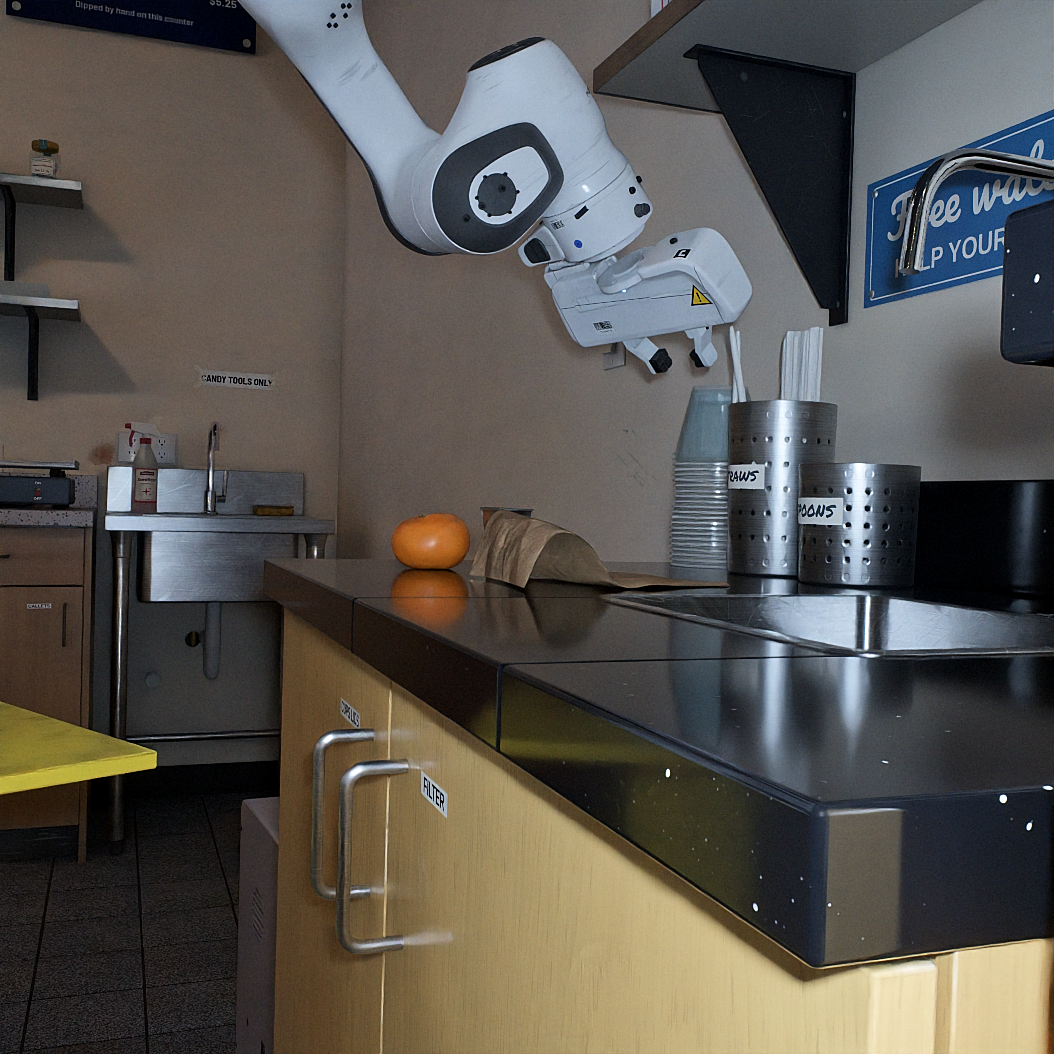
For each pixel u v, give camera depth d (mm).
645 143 1577
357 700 764
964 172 973
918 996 248
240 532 3036
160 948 2381
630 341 1060
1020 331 215
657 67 1122
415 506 2752
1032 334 212
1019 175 672
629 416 1609
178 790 3575
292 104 3640
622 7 1660
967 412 969
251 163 3602
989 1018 253
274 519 3066
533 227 2001
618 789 321
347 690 798
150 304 3510
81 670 2897
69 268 3427
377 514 3151
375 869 703
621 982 364
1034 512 863
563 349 1854
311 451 3693
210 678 3292
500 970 476
